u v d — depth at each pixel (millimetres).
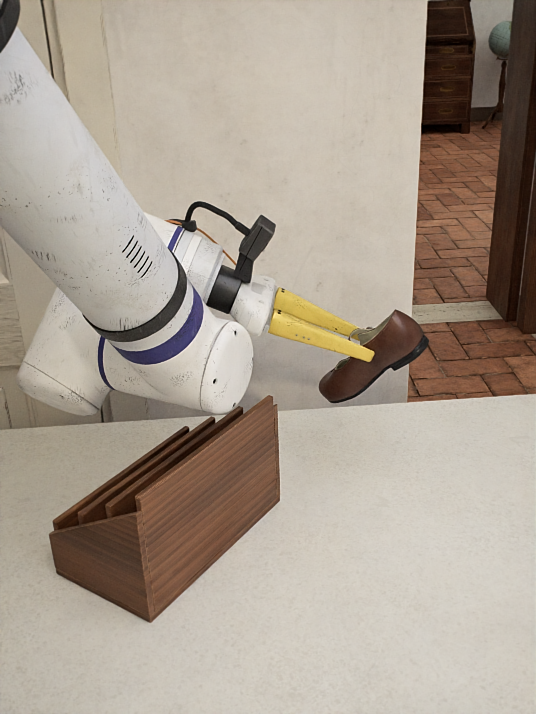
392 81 1205
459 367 3256
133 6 1135
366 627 877
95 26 1129
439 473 1126
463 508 1055
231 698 800
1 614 913
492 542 994
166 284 721
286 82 1195
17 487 1129
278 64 1183
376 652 846
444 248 4514
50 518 1065
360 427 1239
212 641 867
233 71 1183
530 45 3146
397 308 1371
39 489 1123
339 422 1254
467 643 853
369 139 1241
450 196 5420
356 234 1308
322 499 1082
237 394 866
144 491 833
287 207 1280
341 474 1131
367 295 1357
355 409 1287
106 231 635
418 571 952
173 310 738
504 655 837
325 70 1191
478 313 3717
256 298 948
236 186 1259
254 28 1159
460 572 949
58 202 591
